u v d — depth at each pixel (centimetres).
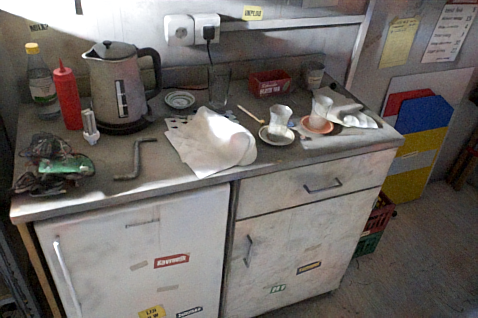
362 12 144.8
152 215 99.8
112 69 98.2
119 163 98.3
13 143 125.1
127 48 101.4
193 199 101.8
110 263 105.0
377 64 164.0
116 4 111.1
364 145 113.4
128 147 103.8
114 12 112.2
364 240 200.9
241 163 101.4
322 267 150.4
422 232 209.7
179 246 111.6
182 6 118.4
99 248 99.9
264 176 104.8
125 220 97.3
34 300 117.2
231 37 130.9
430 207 226.0
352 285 179.6
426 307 173.4
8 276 105.4
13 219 82.6
